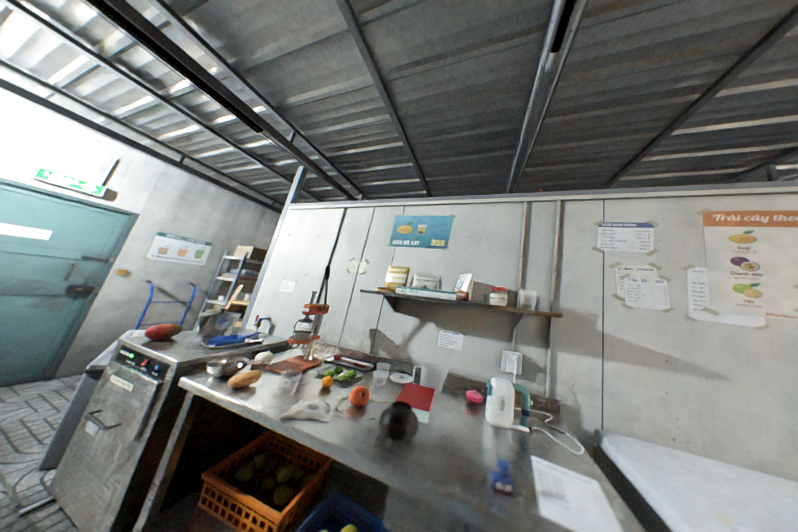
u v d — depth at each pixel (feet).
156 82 4.210
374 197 8.205
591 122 4.081
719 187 3.105
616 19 2.622
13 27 3.467
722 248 2.915
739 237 2.888
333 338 4.454
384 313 4.242
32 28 3.450
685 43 2.789
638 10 2.499
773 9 2.417
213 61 3.677
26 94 4.252
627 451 2.273
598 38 2.831
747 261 2.803
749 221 2.900
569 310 3.283
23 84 4.607
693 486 1.884
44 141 5.314
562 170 5.560
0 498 2.954
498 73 3.389
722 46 2.756
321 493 3.097
